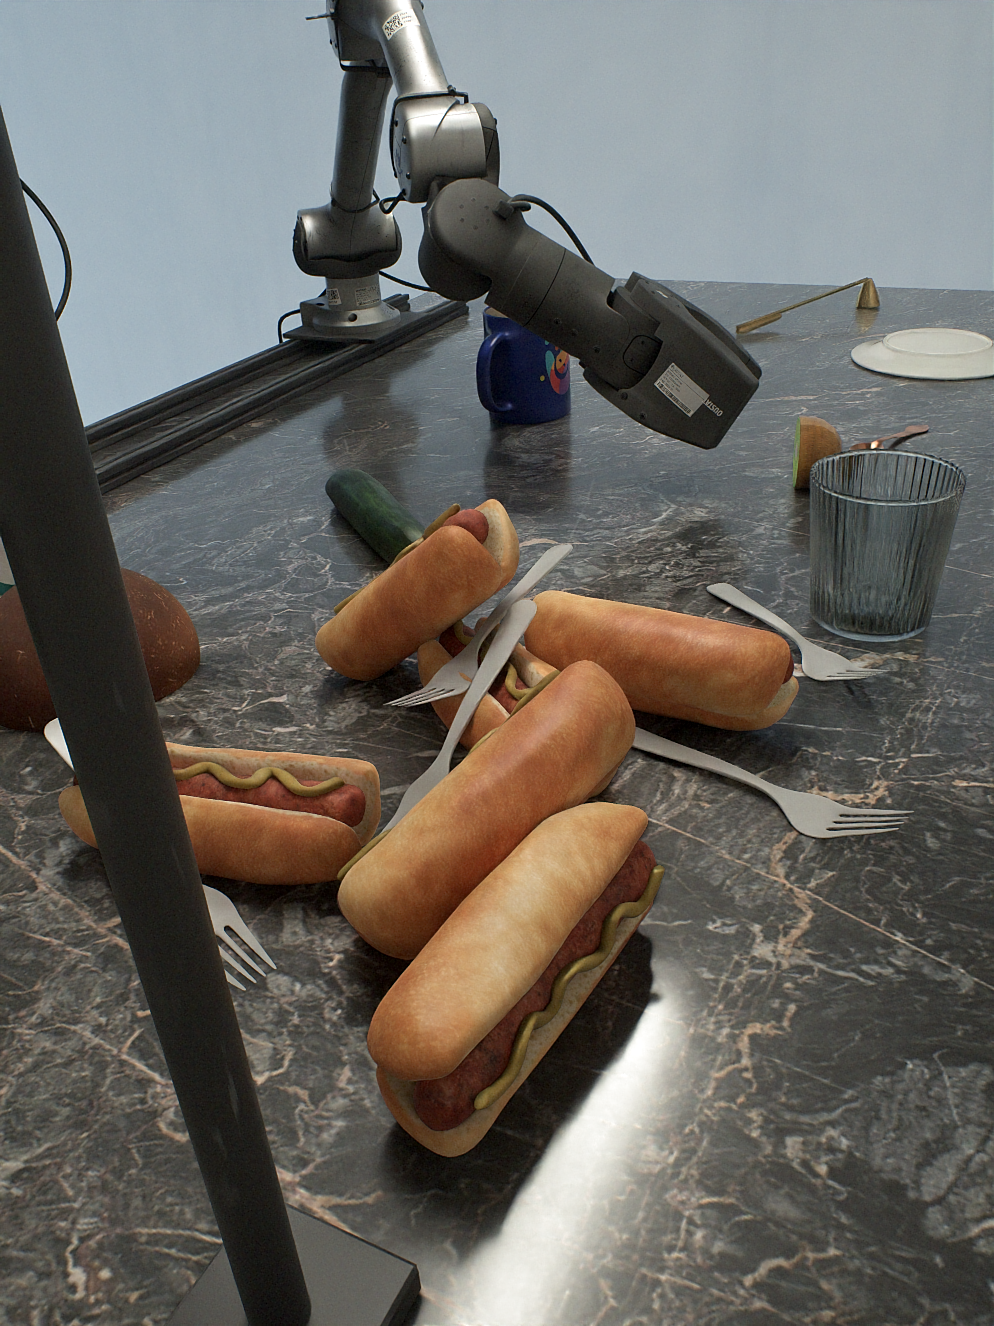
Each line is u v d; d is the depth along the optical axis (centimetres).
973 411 99.4
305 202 256.0
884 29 190.3
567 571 75.9
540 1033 38.6
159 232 278.4
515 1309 32.5
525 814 42.9
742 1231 34.1
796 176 207.5
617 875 42.4
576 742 43.8
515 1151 37.1
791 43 197.4
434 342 134.0
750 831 50.7
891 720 57.7
